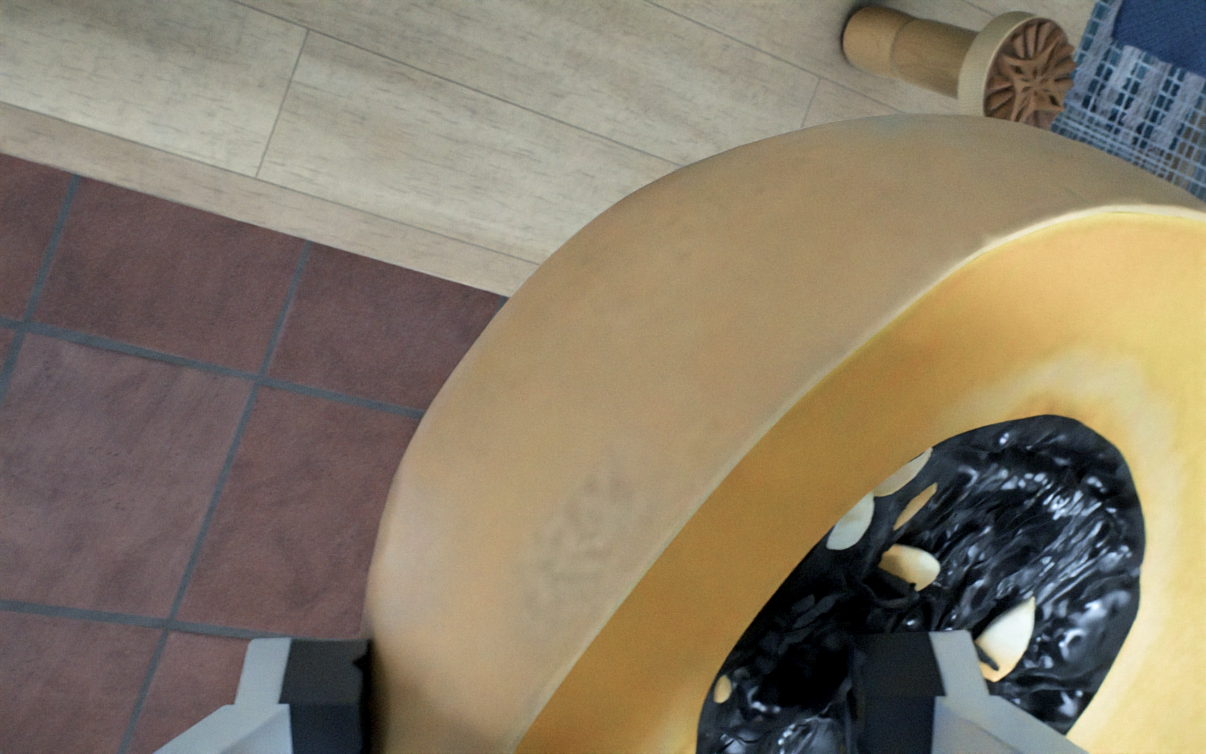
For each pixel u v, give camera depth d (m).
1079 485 0.301
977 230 0.258
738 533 0.258
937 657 0.277
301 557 1.832
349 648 0.279
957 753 0.268
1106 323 0.279
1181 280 0.284
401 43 0.612
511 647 0.259
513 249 0.661
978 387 0.270
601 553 0.256
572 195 0.670
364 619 0.294
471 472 0.275
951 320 0.260
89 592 1.710
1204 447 0.310
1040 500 0.298
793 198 0.271
